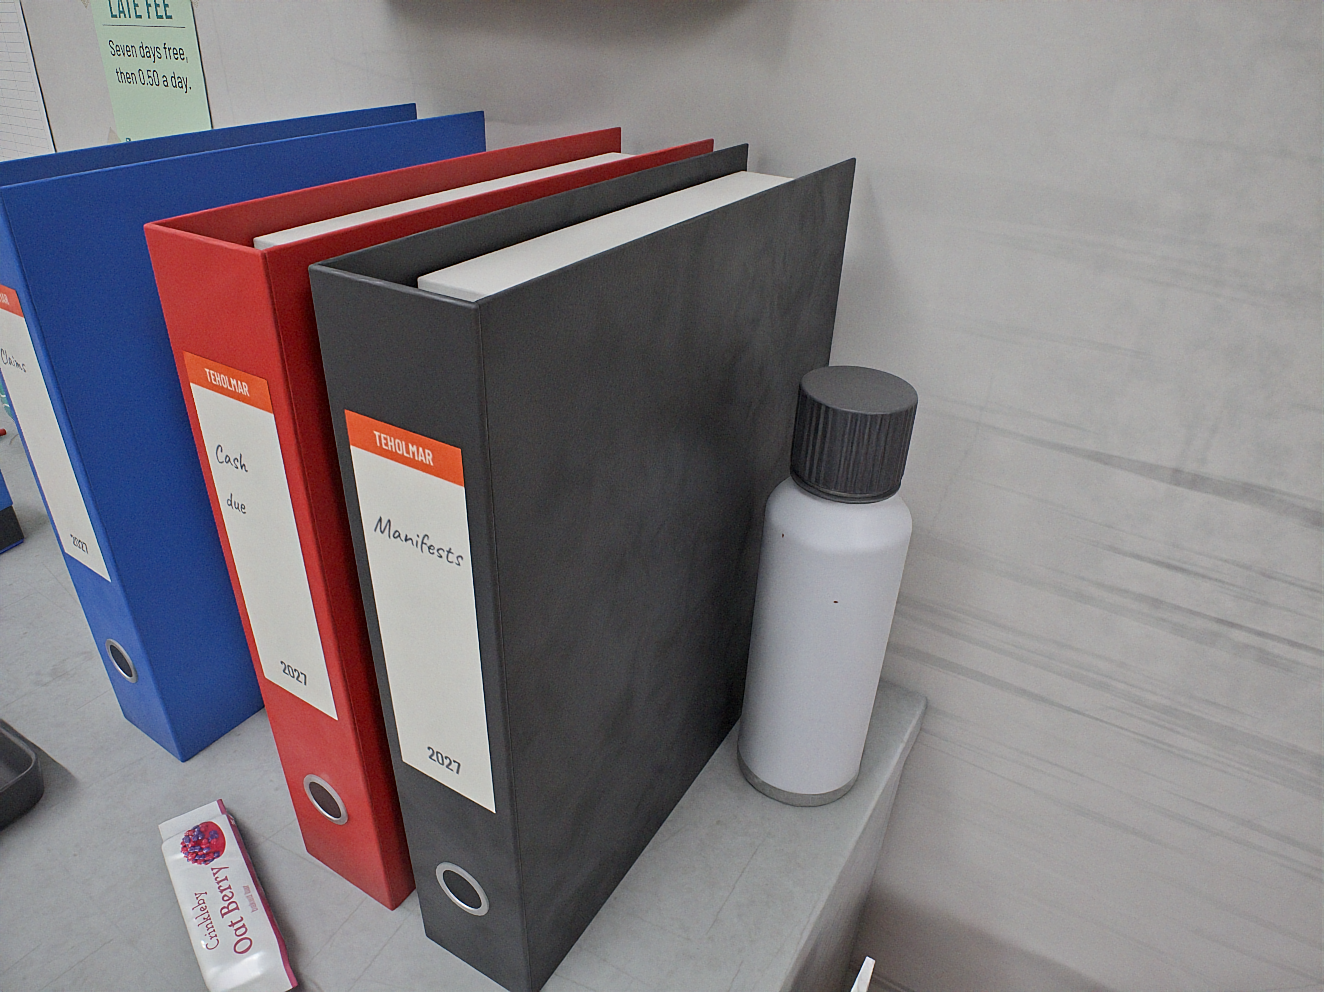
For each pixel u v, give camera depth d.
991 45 0.389
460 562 0.264
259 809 0.462
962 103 0.406
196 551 0.454
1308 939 0.489
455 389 0.233
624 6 0.473
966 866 0.606
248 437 0.298
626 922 0.416
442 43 0.545
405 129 0.488
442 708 0.305
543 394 0.255
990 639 0.520
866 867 0.586
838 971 0.651
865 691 0.443
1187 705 0.471
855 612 0.408
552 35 0.503
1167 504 0.433
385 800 0.384
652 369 0.308
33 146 0.857
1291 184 0.351
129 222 0.374
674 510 0.360
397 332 0.235
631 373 0.296
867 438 0.371
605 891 0.419
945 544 0.510
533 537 0.272
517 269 0.285
